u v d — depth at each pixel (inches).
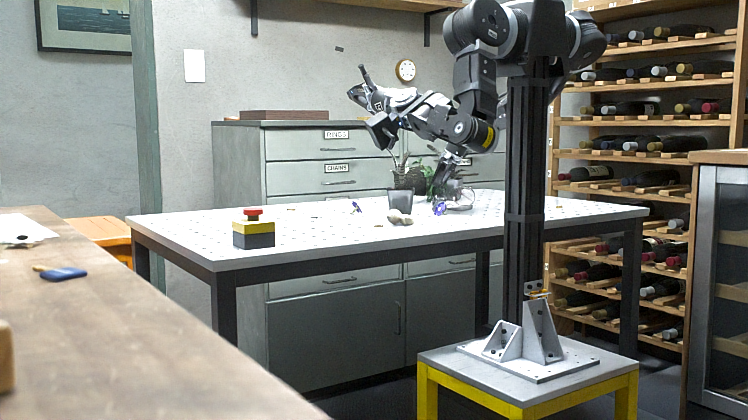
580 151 105.75
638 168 110.40
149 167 96.01
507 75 53.58
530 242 55.81
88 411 10.31
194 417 10.06
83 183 145.06
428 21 117.79
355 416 88.46
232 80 99.84
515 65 52.26
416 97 54.51
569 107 121.35
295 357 89.66
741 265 83.63
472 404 92.06
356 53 111.13
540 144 55.65
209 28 97.10
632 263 76.53
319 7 106.46
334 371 93.38
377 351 97.15
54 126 140.76
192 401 10.64
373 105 57.28
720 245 80.49
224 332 50.01
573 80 106.45
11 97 135.91
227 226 64.24
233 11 98.79
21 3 135.14
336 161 90.62
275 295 87.73
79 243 24.64
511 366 54.61
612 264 110.19
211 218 69.76
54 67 139.58
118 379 11.58
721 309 82.18
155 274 97.77
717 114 93.34
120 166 148.87
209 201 99.91
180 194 97.38
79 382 11.46
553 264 113.37
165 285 97.48
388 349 98.22
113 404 10.56
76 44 140.98
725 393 79.24
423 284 100.56
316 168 89.03
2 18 133.64
